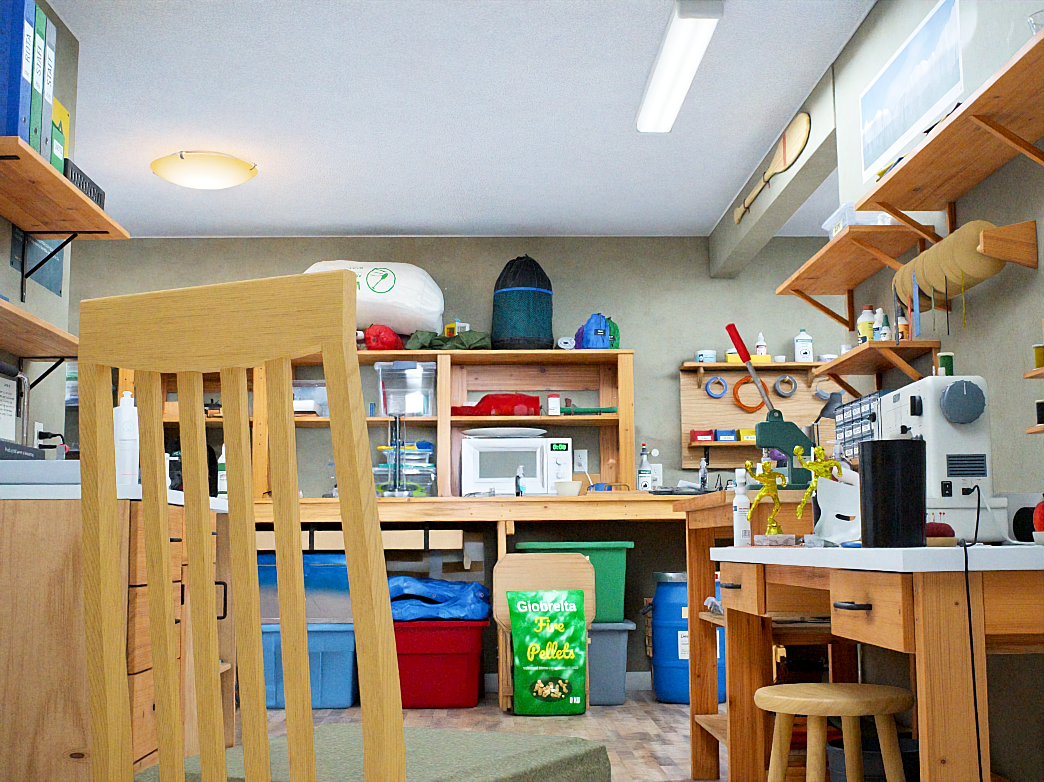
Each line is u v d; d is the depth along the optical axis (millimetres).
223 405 1438
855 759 2707
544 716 5845
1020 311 2995
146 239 7085
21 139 2994
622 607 6271
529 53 4502
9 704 2801
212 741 1452
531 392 7048
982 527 2262
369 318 6846
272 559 6232
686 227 7006
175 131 5300
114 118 5127
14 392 3720
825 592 2884
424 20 4208
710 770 4224
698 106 5064
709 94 4929
